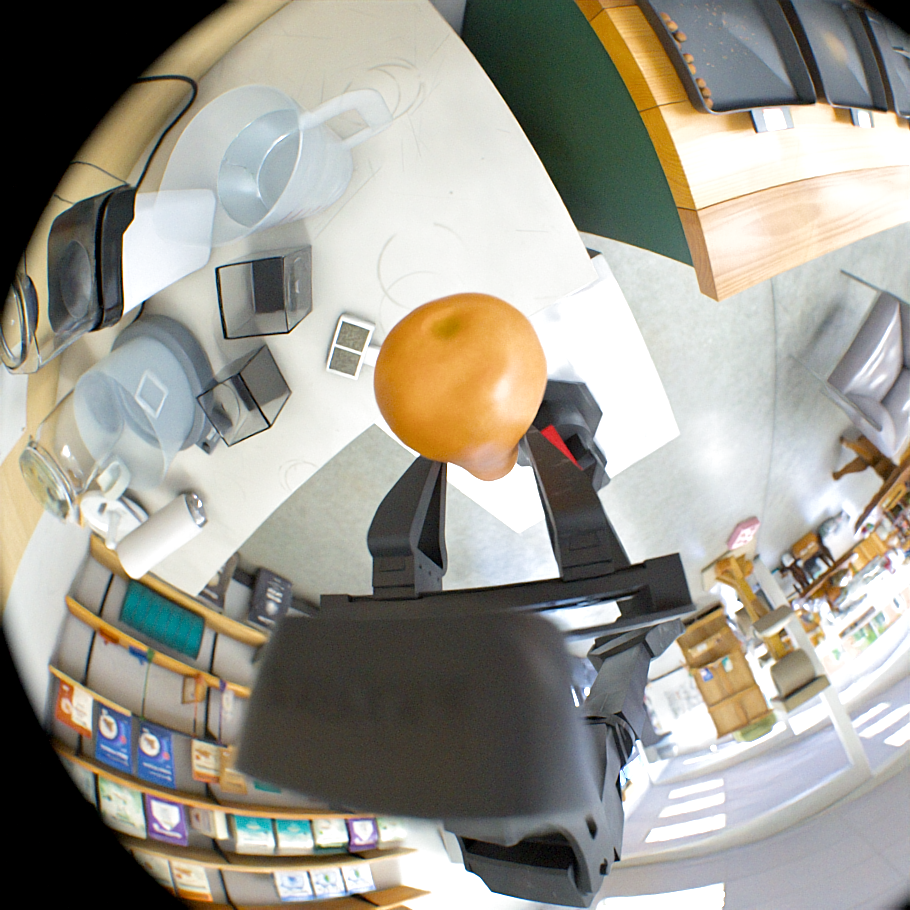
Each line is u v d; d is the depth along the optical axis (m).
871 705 3.860
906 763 1.218
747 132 0.202
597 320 0.541
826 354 1.659
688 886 1.299
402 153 0.215
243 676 1.226
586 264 0.351
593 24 0.125
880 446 1.356
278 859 0.505
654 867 1.878
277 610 1.590
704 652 4.456
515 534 2.020
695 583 3.660
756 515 2.888
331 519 1.553
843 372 1.274
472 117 0.206
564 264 0.346
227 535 0.460
